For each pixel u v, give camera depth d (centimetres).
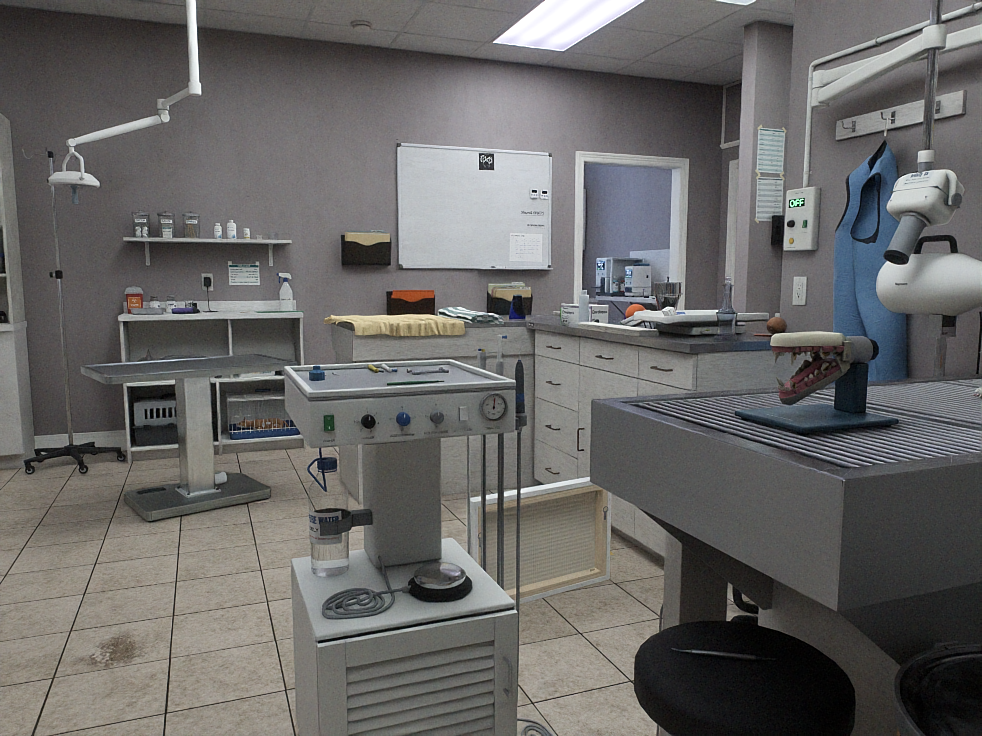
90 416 491.6
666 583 157.0
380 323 371.9
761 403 144.3
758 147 486.0
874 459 101.5
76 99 468.1
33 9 454.6
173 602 267.8
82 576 290.9
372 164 538.9
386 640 141.2
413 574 166.1
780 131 490.9
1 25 449.8
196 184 498.5
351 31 497.4
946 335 211.8
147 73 480.6
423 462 170.0
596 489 279.7
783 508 97.8
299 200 523.5
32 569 297.9
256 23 481.6
